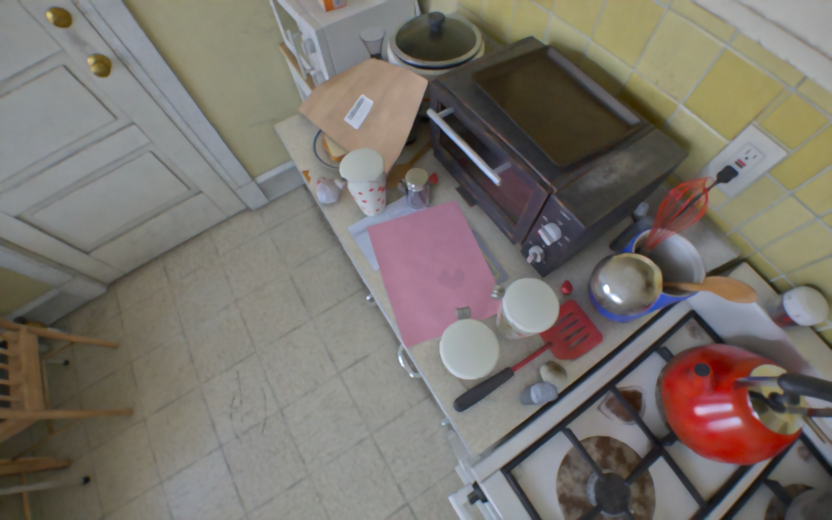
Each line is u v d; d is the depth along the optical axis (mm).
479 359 456
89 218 1356
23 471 1124
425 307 631
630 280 373
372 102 739
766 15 180
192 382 1466
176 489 1281
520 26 724
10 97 892
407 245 690
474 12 825
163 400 1435
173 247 1758
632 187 478
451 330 476
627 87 586
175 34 1035
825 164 384
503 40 793
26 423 1025
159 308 1625
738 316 543
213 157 1459
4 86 867
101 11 861
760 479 491
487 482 517
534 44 630
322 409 1404
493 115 548
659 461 524
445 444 1332
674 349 601
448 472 1288
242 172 1617
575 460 531
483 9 791
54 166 1115
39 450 1344
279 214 1836
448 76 597
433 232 701
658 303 492
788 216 455
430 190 749
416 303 636
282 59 1312
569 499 508
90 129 1106
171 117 1239
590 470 525
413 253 681
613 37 557
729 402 431
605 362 600
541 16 663
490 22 796
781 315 472
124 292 1670
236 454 1336
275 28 1203
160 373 1487
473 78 563
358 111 759
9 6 743
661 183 613
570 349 585
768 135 431
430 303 634
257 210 1854
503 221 642
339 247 1733
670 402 512
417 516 1227
